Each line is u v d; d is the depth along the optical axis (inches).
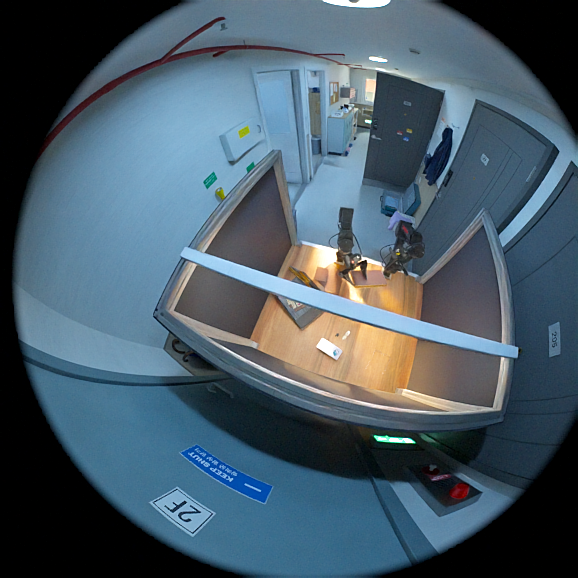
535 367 6.82
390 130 71.67
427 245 62.68
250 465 11.81
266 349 42.23
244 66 23.79
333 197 108.84
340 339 42.53
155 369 23.07
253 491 7.47
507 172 15.62
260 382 11.93
